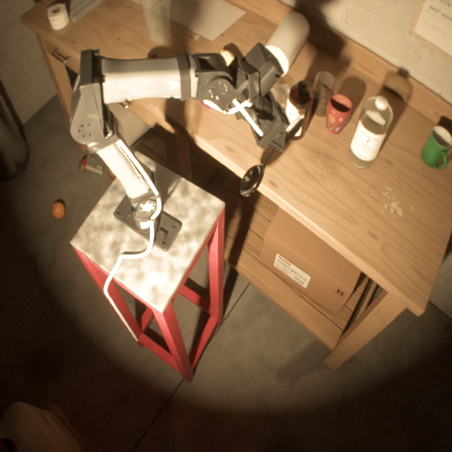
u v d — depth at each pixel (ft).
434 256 3.107
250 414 5.193
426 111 3.861
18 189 6.969
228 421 5.150
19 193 6.925
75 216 6.679
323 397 5.281
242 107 2.235
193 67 2.013
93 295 6.001
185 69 1.993
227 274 6.183
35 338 5.644
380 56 3.910
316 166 3.541
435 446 4.846
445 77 3.488
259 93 2.219
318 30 4.234
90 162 6.933
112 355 5.566
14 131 6.671
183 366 4.411
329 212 3.310
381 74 4.008
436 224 3.258
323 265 4.635
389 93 4.051
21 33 6.558
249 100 2.183
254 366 5.511
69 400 5.229
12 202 6.831
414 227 3.243
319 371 5.459
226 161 3.613
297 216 3.365
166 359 5.113
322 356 5.562
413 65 3.706
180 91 2.072
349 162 3.569
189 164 4.935
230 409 5.228
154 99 3.946
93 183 7.008
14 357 5.485
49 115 7.875
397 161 3.589
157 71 1.965
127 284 2.913
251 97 2.170
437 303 5.794
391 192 3.415
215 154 3.671
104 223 3.159
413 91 3.832
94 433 5.028
